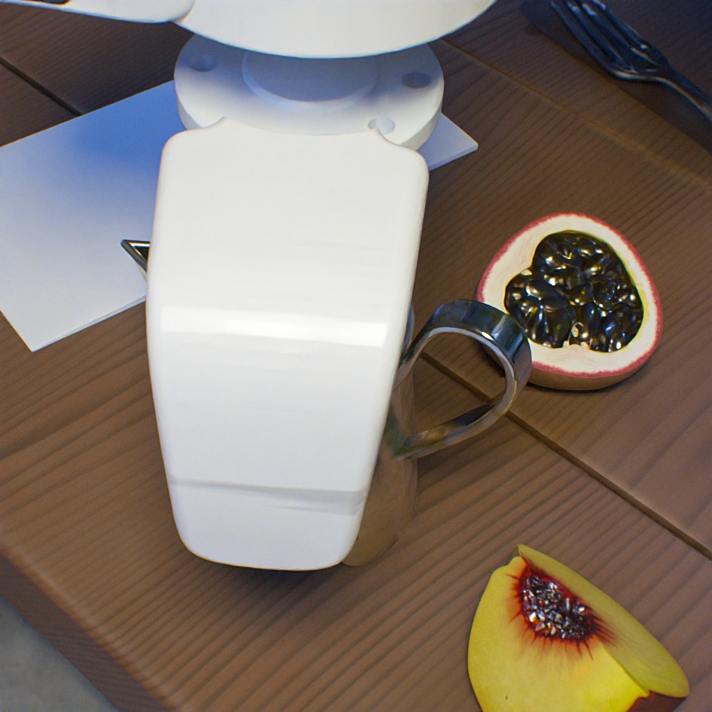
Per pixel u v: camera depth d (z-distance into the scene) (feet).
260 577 1.430
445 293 1.704
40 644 1.674
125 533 1.461
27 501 1.485
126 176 1.816
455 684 1.355
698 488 1.518
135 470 1.516
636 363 1.539
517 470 1.528
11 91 1.942
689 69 2.013
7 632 1.683
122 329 1.652
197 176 1.000
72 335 1.643
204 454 0.970
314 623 1.396
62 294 1.676
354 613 1.404
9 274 1.696
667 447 1.554
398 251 0.960
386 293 0.937
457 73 1.993
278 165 1.010
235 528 1.016
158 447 1.537
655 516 1.499
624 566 1.449
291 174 1.004
